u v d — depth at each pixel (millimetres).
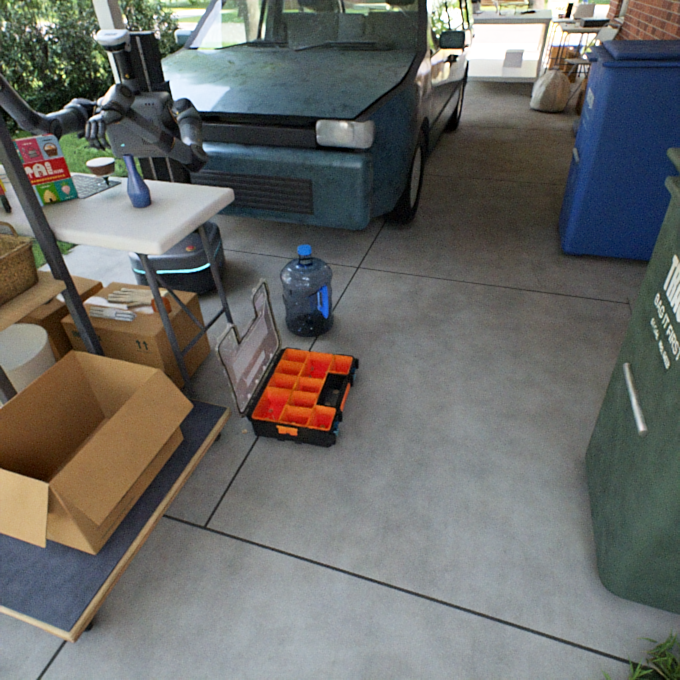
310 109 2359
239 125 2484
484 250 2838
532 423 1735
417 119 2589
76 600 1140
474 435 1695
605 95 2202
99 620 1234
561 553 1345
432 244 2919
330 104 2356
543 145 4534
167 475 1421
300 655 1157
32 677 1138
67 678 1134
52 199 1572
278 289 2535
